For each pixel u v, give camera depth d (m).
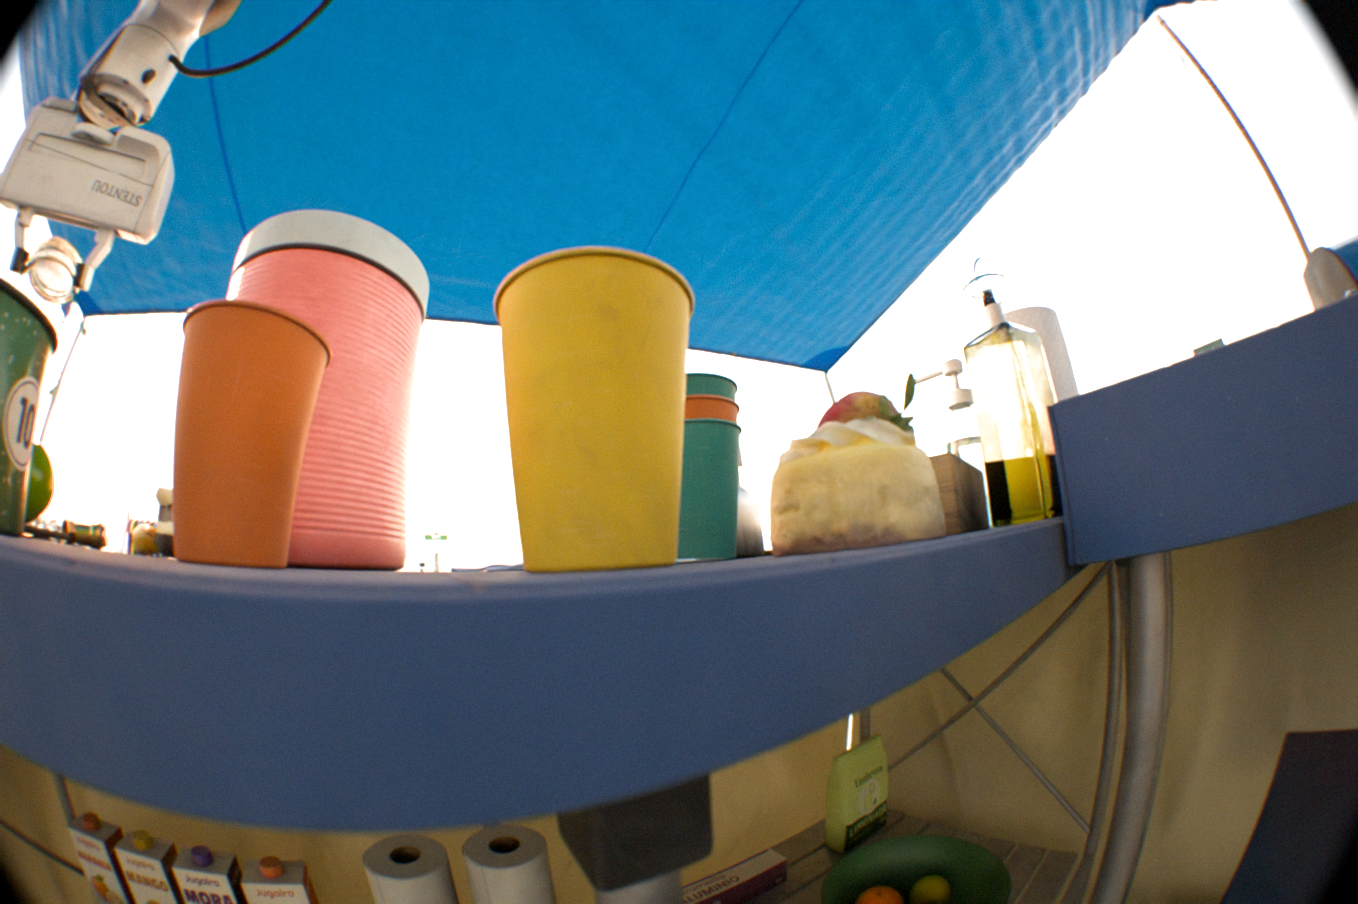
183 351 0.118
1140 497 0.147
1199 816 0.262
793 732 0.079
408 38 0.762
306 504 0.325
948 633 0.112
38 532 0.141
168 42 0.099
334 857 0.435
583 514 0.138
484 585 0.064
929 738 0.741
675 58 0.989
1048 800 0.560
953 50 0.970
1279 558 0.242
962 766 0.727
